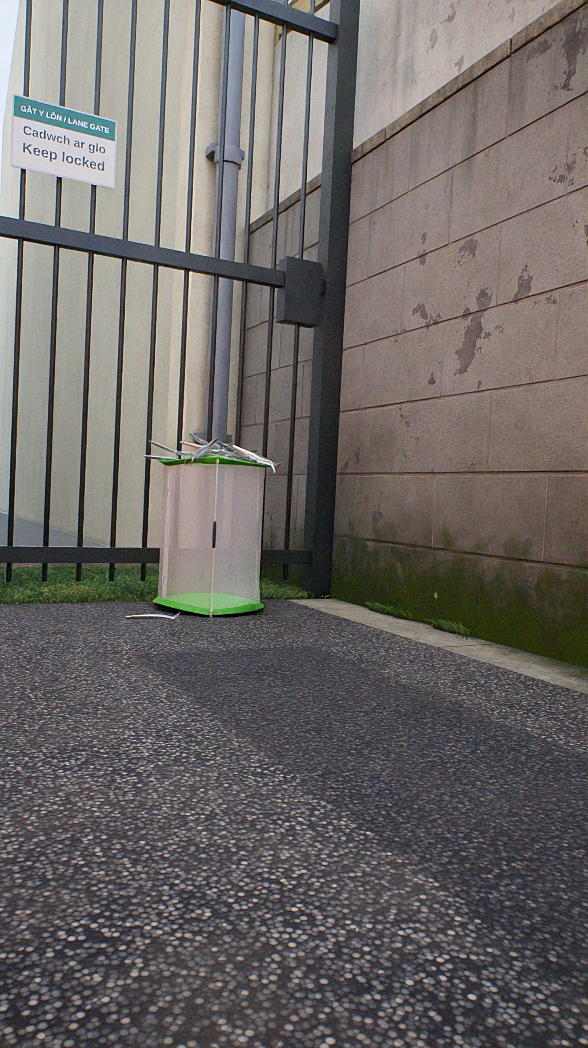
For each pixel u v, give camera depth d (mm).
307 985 579
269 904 691
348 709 1347
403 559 2460
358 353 2735
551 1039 533
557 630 1882
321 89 3254
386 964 610
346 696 1435
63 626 2008
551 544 1907
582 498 1825
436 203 2357
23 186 2336
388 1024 540
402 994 574
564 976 606
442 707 1390
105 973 582
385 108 2814
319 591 2842
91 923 648
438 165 2354
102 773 989
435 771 1056
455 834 857
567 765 1107
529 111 2014
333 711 1329
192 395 3602
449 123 2311
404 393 2480
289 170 3505
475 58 2374
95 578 2937
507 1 2254
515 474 2029
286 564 2810
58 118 2356
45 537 2421
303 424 3091
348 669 1664
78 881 715
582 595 1816
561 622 1871
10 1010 536
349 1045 518
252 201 3686
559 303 1909
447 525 2268
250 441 3552
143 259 2501
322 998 565
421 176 2430
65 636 1876
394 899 711
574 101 1884
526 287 2007
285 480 3223
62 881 714
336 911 685
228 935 640
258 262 3527
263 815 883
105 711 1263
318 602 2717
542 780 1041
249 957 611
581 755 1156
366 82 2936
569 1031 542
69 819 848
